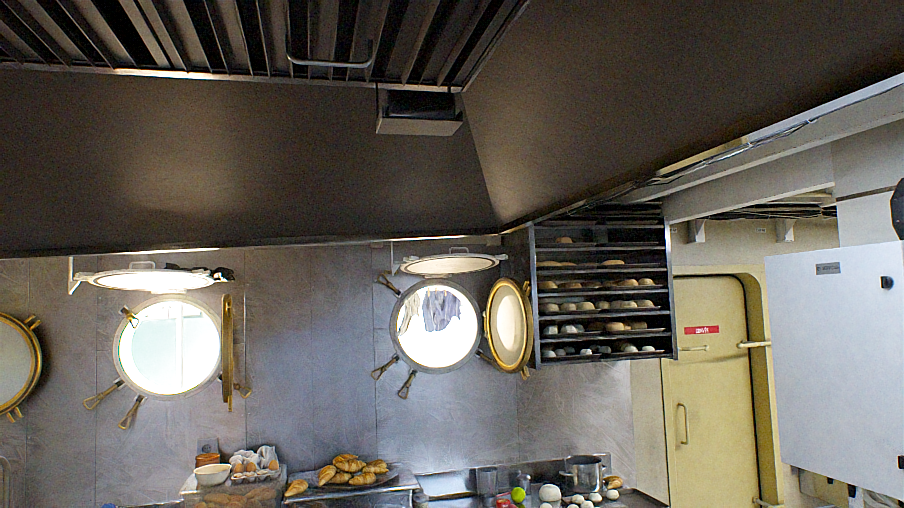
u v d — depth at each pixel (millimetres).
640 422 3191
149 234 1263
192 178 1026
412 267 2647
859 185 1897
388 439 2854
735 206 2484
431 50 714
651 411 3213
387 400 2868
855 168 1910
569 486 2902
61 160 919
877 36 480
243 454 2561
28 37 636
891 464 1589
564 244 2689
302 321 2802
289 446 2740
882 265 1603
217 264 2731
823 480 3235
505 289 2754
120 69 706
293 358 2778
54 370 2533
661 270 2796
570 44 631
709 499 3390
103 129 845
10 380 2419
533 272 2630
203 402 2667
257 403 2722
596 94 713
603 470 2951
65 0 550
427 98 734
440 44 685
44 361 2527
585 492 2852
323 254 2853
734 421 3475
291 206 1202
